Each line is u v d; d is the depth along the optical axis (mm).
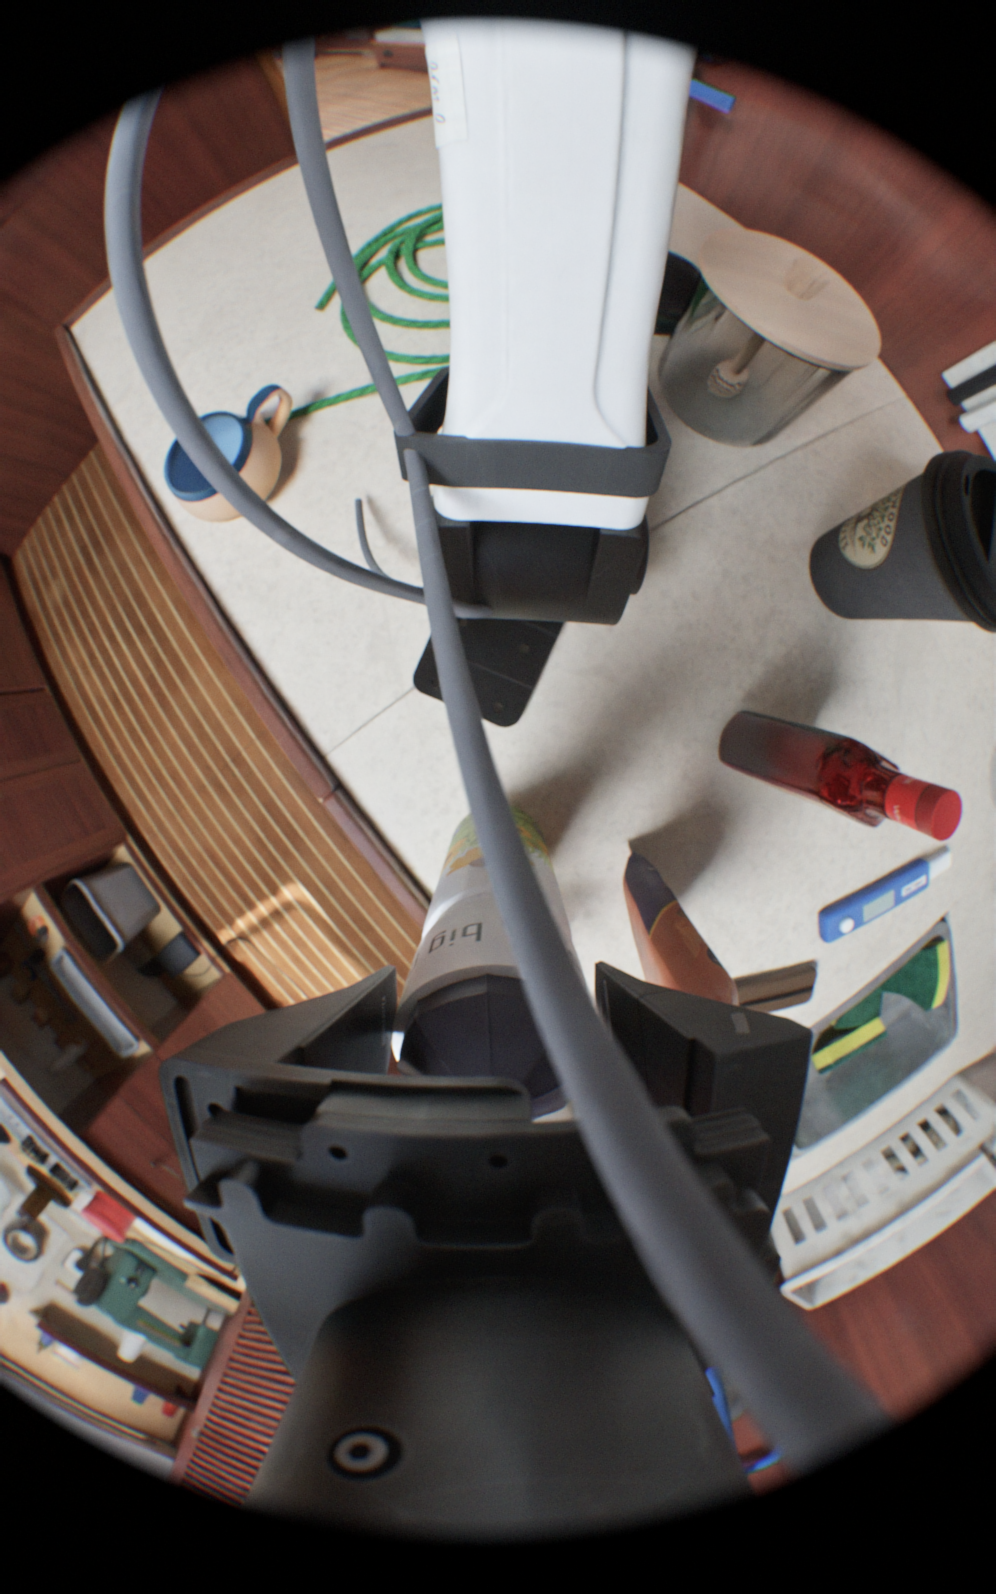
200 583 288
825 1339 228
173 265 222
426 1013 119
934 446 229
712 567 275
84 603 1185
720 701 292
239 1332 416
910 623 268
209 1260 560
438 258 229
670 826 311
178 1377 385
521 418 98
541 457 108
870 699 283
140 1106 744
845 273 162
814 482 254
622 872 319
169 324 242
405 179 198
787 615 277
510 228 50
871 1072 401
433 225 216
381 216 215
